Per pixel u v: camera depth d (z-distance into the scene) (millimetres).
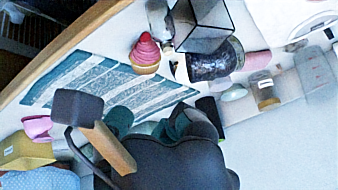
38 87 627
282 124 890
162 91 826
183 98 910
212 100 958
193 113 209
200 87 872
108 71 647
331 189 757
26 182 1016
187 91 865
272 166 884
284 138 878
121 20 491
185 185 171
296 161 841
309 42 729
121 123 259
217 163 178
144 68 546
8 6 1163
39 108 752
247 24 589
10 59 1335
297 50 693
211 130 190
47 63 555
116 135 242
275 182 868
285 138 876
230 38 574
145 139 182
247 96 957
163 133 240
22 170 1001
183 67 721
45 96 682
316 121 825
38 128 785
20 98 668
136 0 451
